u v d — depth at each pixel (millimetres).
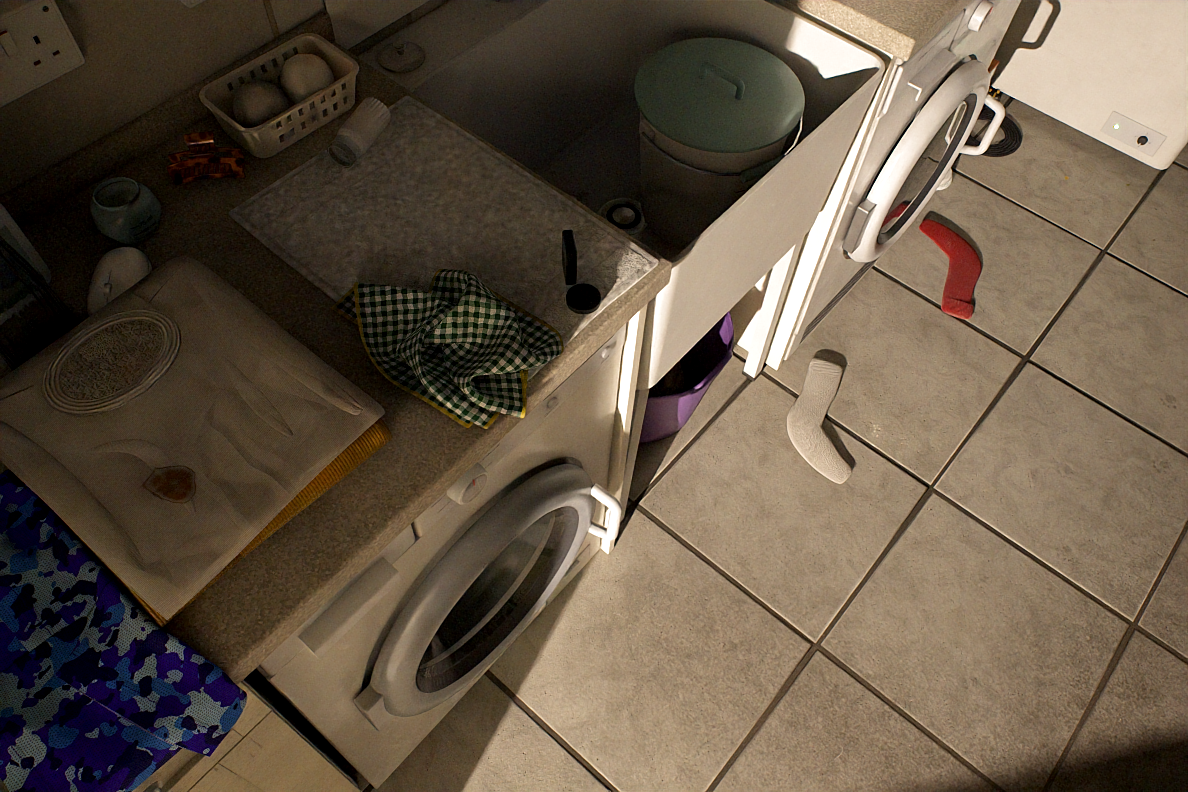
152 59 1092
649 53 1663
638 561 1829
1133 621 1799
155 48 1087
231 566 834
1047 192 2447
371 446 894
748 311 2021
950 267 2270
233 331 915
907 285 2252
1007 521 1906
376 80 1236
